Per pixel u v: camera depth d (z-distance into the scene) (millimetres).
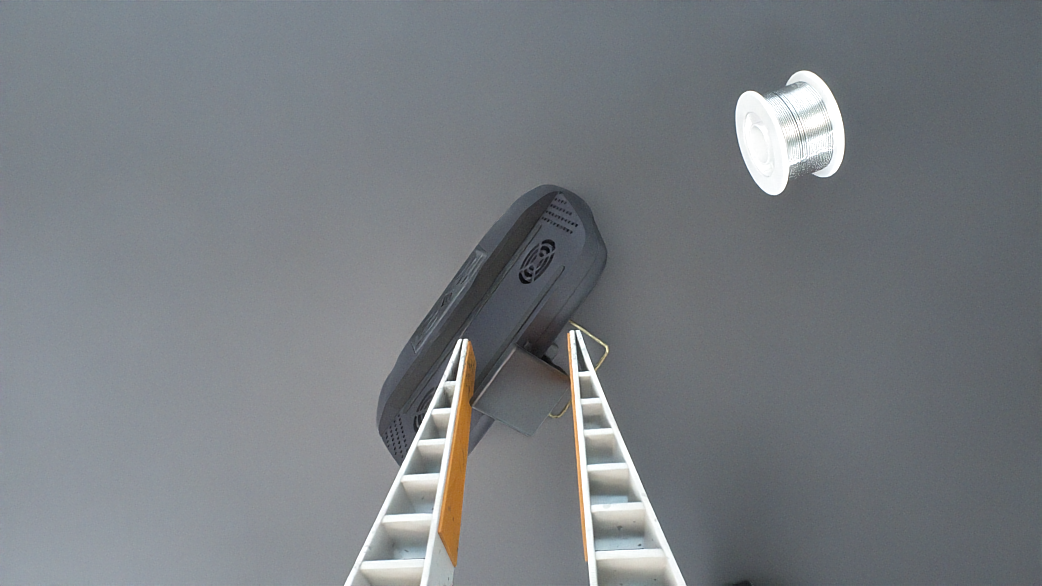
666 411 290
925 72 277
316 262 326
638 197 297
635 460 292
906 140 277
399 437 239
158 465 337
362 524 314
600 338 297
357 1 328
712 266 290
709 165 292
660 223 295
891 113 279
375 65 325
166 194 344
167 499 335
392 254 318
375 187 322
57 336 352
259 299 330
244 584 324
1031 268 266
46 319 354
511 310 220
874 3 282
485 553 302
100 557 340
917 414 271
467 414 189
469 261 261
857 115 281
